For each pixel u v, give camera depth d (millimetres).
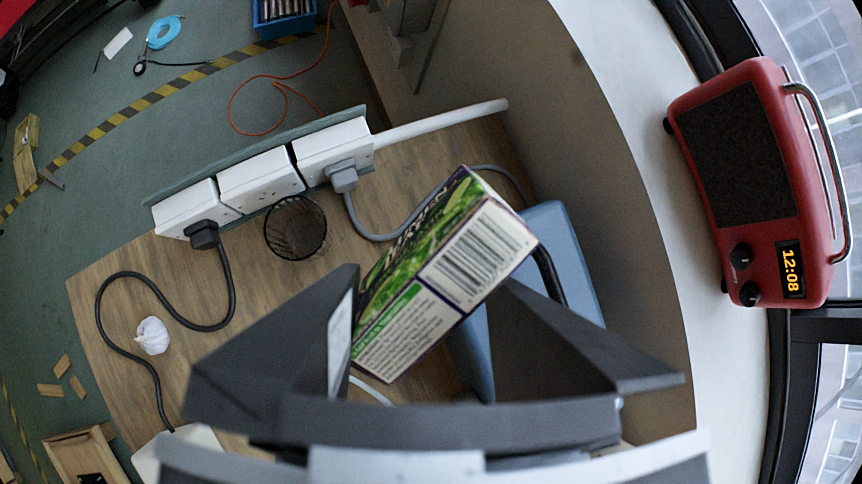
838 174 143
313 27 1256
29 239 906
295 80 1247
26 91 900
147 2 1042
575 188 419
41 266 922
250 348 56
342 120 347
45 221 944
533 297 109
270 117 1217
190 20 1169
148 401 354
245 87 1205
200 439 324
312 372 60
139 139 1095
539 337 89
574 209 438
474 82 548
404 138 404
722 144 245
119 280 363
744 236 257
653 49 335
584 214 421
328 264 426
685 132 282
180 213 307
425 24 565
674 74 338
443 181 456
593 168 372
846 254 149
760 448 340
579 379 65
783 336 318
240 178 323
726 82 212
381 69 1041
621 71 315
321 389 69
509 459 54
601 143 342
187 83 1153
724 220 276
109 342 343
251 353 55
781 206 201
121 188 1064
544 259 263
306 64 1260
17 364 798
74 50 1004
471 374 334
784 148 180
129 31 1070
